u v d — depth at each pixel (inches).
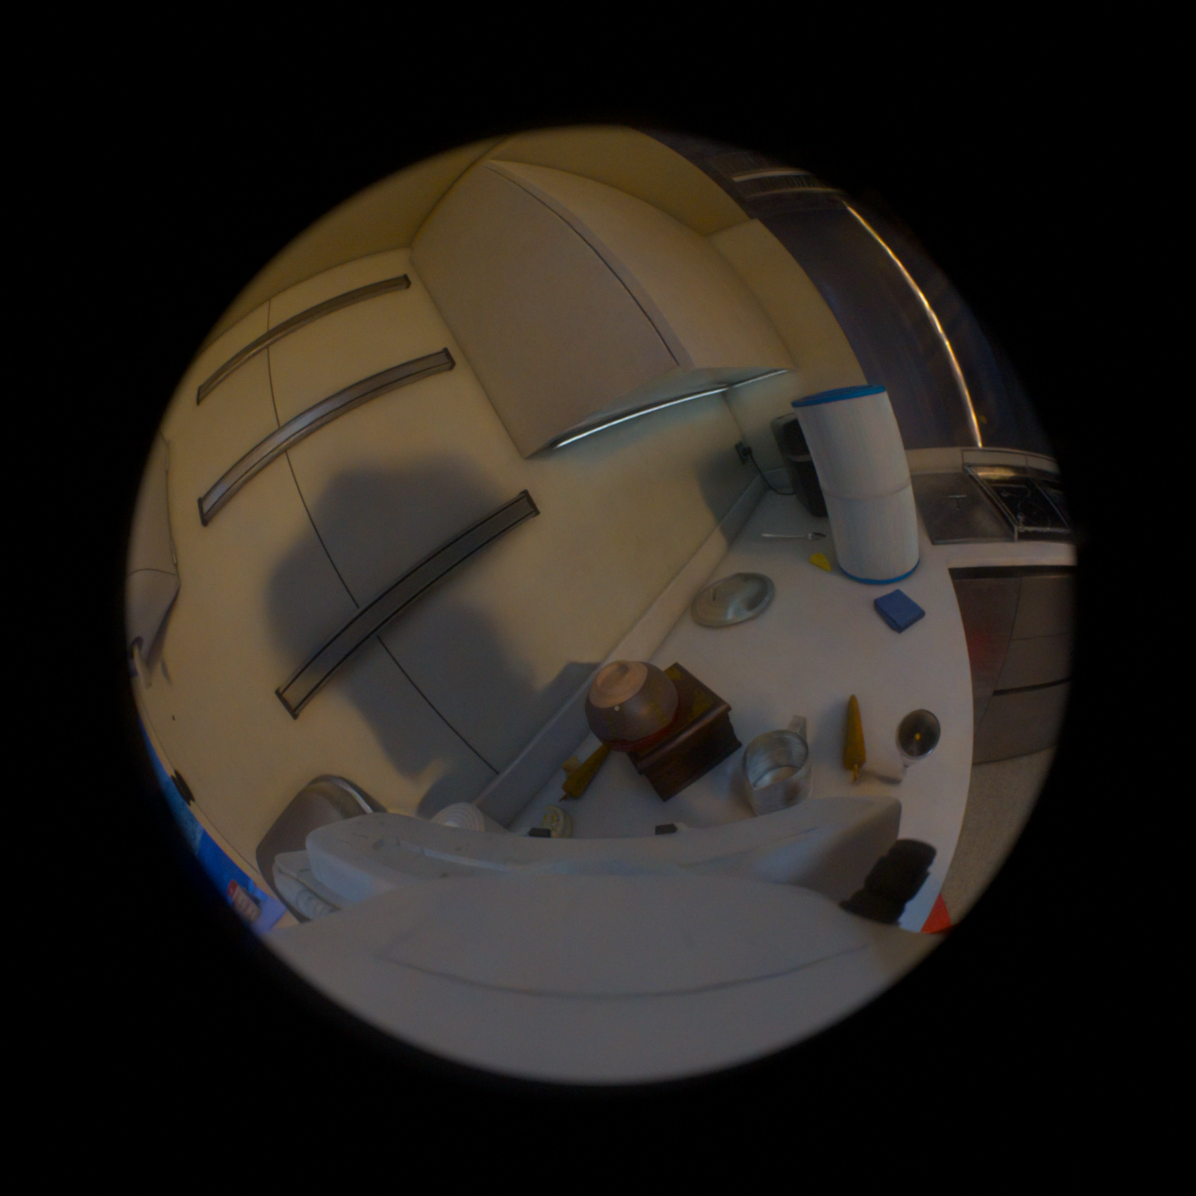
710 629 27.70
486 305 13.81
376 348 13.26
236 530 8.68
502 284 12.16
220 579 7.96
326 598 13.29
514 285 11.97
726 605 27.73
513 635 21.06
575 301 11.52
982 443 15.08
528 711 21.50
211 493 6.35
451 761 17.64
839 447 16.62
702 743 15.74
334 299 8.60
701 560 34.40
